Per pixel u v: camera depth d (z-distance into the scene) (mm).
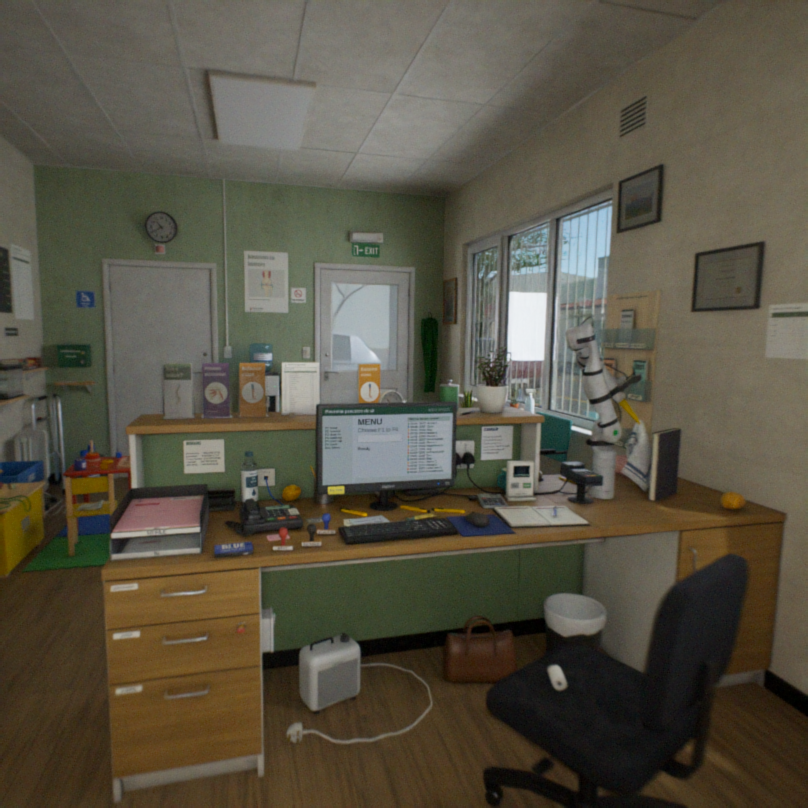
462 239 5573
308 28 2749
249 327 5685
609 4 2518
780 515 2239
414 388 6197
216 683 1744
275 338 5762
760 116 2333
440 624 2601
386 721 2107
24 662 2448
